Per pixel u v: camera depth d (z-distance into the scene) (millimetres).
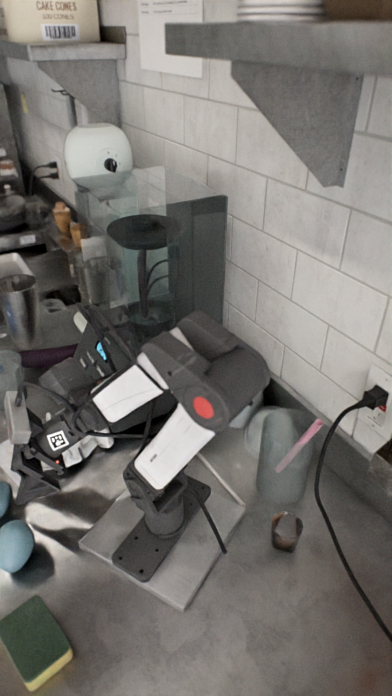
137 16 1071
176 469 639
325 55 371
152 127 1162
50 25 1148
